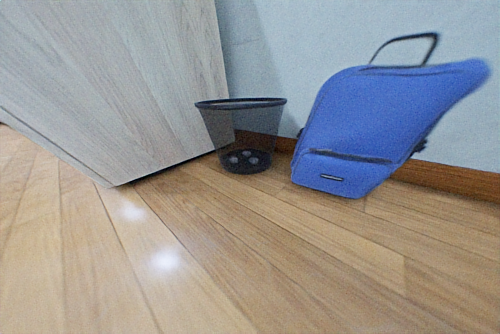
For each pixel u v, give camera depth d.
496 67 0.226
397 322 0.168
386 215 0.305
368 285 0.200
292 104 0.465
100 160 0.345
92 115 0.298
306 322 0.171
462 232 0.264
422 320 0.169
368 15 0.266
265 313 0.179
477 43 0.222
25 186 0.463
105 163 0.356
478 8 0.206
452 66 0.177
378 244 0.251
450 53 0.241
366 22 0.272
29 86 0.230
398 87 0.202
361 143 0.268
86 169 0.335
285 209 0.331
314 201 0.351
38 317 0.184
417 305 0.181
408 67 0.199
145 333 0.168
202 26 0.364
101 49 0.264
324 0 0.286
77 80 0.262
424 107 0.200
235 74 0.521
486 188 0.314
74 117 0.281
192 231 0.289
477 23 0.213
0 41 0.197
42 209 0.363
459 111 0.275
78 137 0.299
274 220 0.305
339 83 0.234
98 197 0.397
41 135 0.264
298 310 0.180
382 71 0.206
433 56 0.253
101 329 0.172
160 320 0.177
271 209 0.333
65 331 0.172
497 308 0.175
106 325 0.175
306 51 0.355
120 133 0.348
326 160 0.277
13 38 0.202
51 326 0.176
